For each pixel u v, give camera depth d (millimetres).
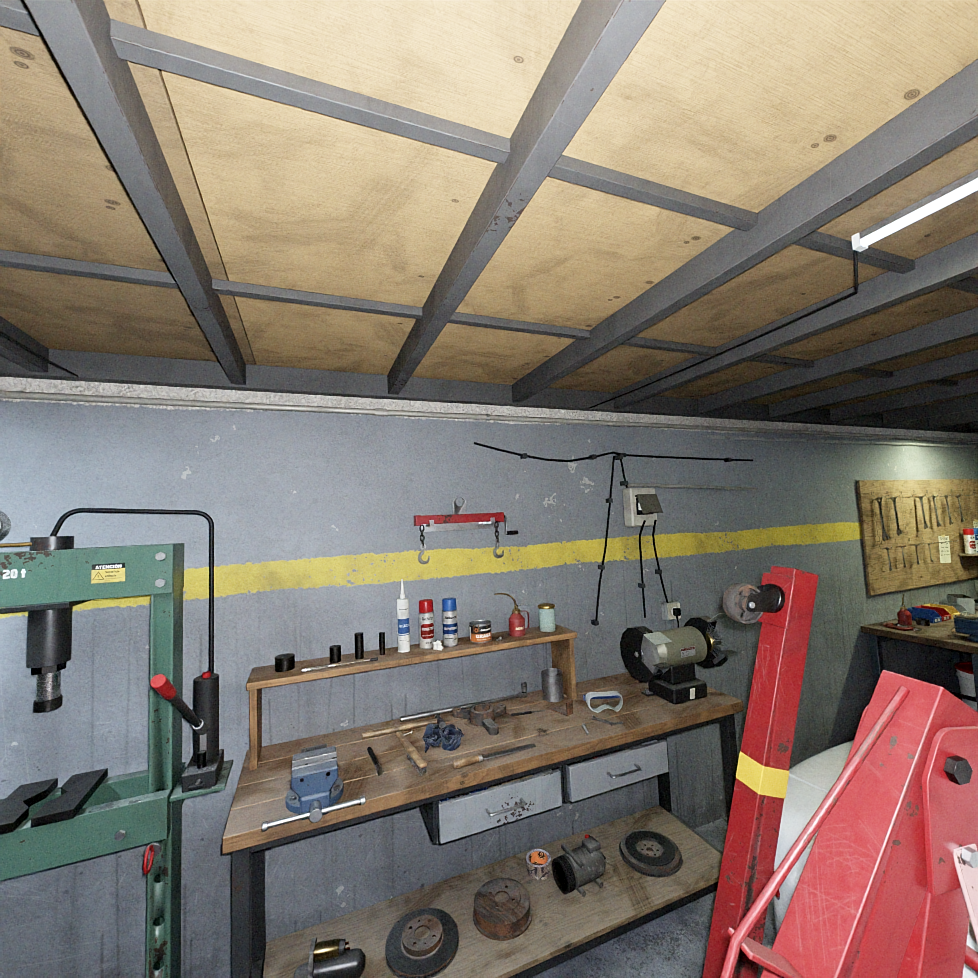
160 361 1712
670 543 2611
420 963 1573
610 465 2501
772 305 1496
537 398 2307
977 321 1576
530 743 1703
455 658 2088
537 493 2317
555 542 2332
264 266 1149
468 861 2033
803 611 1048
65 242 1022
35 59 629
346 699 1901
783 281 1339
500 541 2219
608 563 2442
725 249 1097
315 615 1883
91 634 1608
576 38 594
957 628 2813
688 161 863
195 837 1670
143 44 592
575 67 597
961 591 3687
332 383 1938
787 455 3045
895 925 576
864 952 563
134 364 1680
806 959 584
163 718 1373
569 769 1687
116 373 1658
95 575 1331
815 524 3092
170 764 1370
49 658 1300
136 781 1434
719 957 967
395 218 989
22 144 763
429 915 1736
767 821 984
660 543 2584
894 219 1045
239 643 1774
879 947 568
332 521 1939
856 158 835
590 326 1601
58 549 1332
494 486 2232
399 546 2035
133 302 1300
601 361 1973
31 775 1518
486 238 931
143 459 1708
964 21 631
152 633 1381
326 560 1917
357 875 1860
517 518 2264
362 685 1929
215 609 1753
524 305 1421
